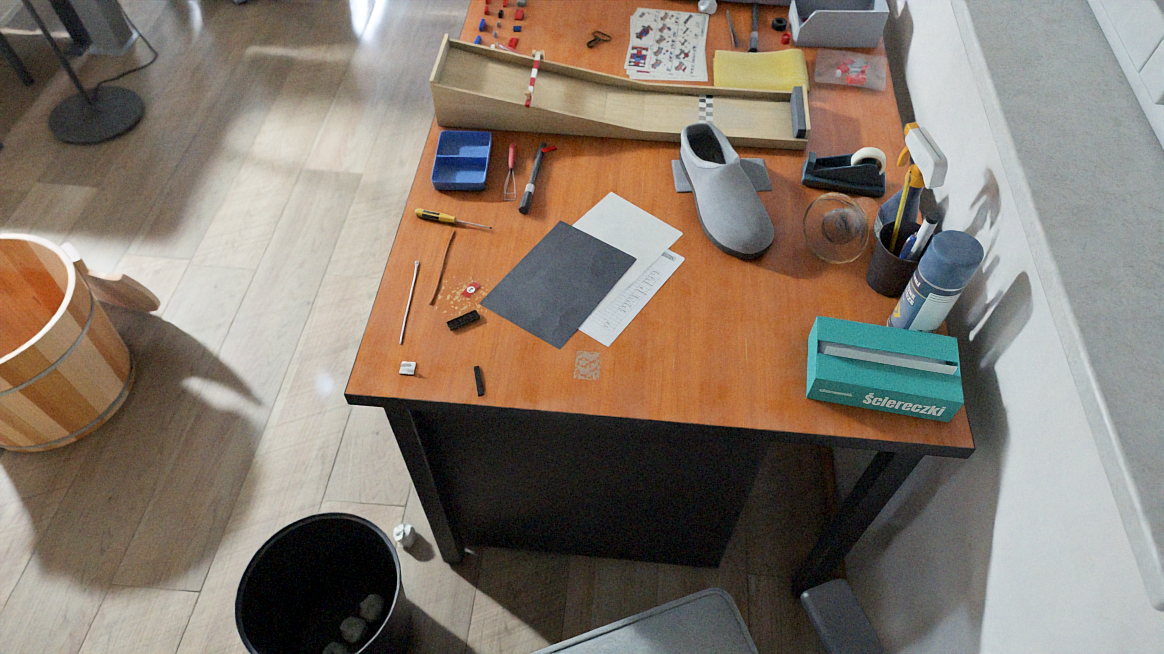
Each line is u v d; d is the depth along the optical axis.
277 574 1.458
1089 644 0.812
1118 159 0.942
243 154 2.440
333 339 2.021
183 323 2.049
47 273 1.843
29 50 2.744
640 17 1.593
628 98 1.423
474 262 1.199
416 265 1.191
